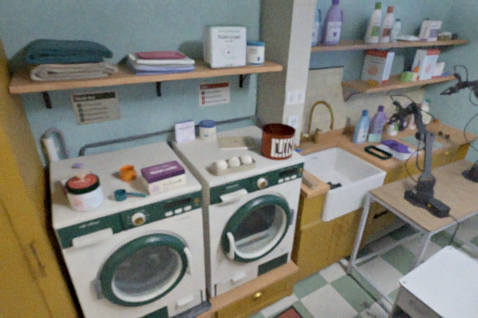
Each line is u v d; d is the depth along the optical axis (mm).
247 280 1966
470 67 2771
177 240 1462
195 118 1930
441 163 2712
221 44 1515
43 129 1518
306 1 1643
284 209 1769
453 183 2209
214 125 1837
